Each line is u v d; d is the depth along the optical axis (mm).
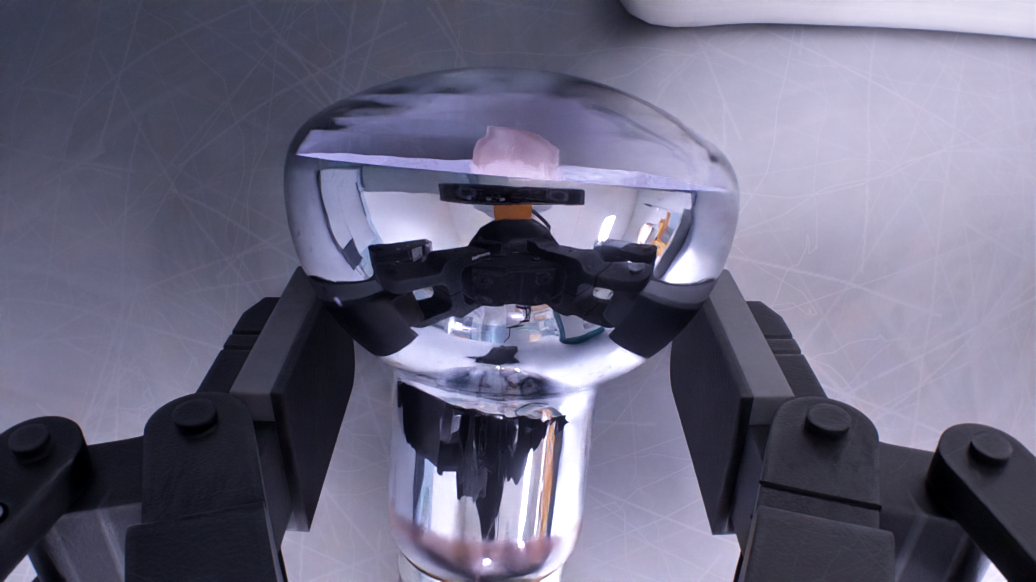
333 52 144
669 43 141
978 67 137
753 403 88
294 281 113
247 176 143
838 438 78
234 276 143
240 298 142
